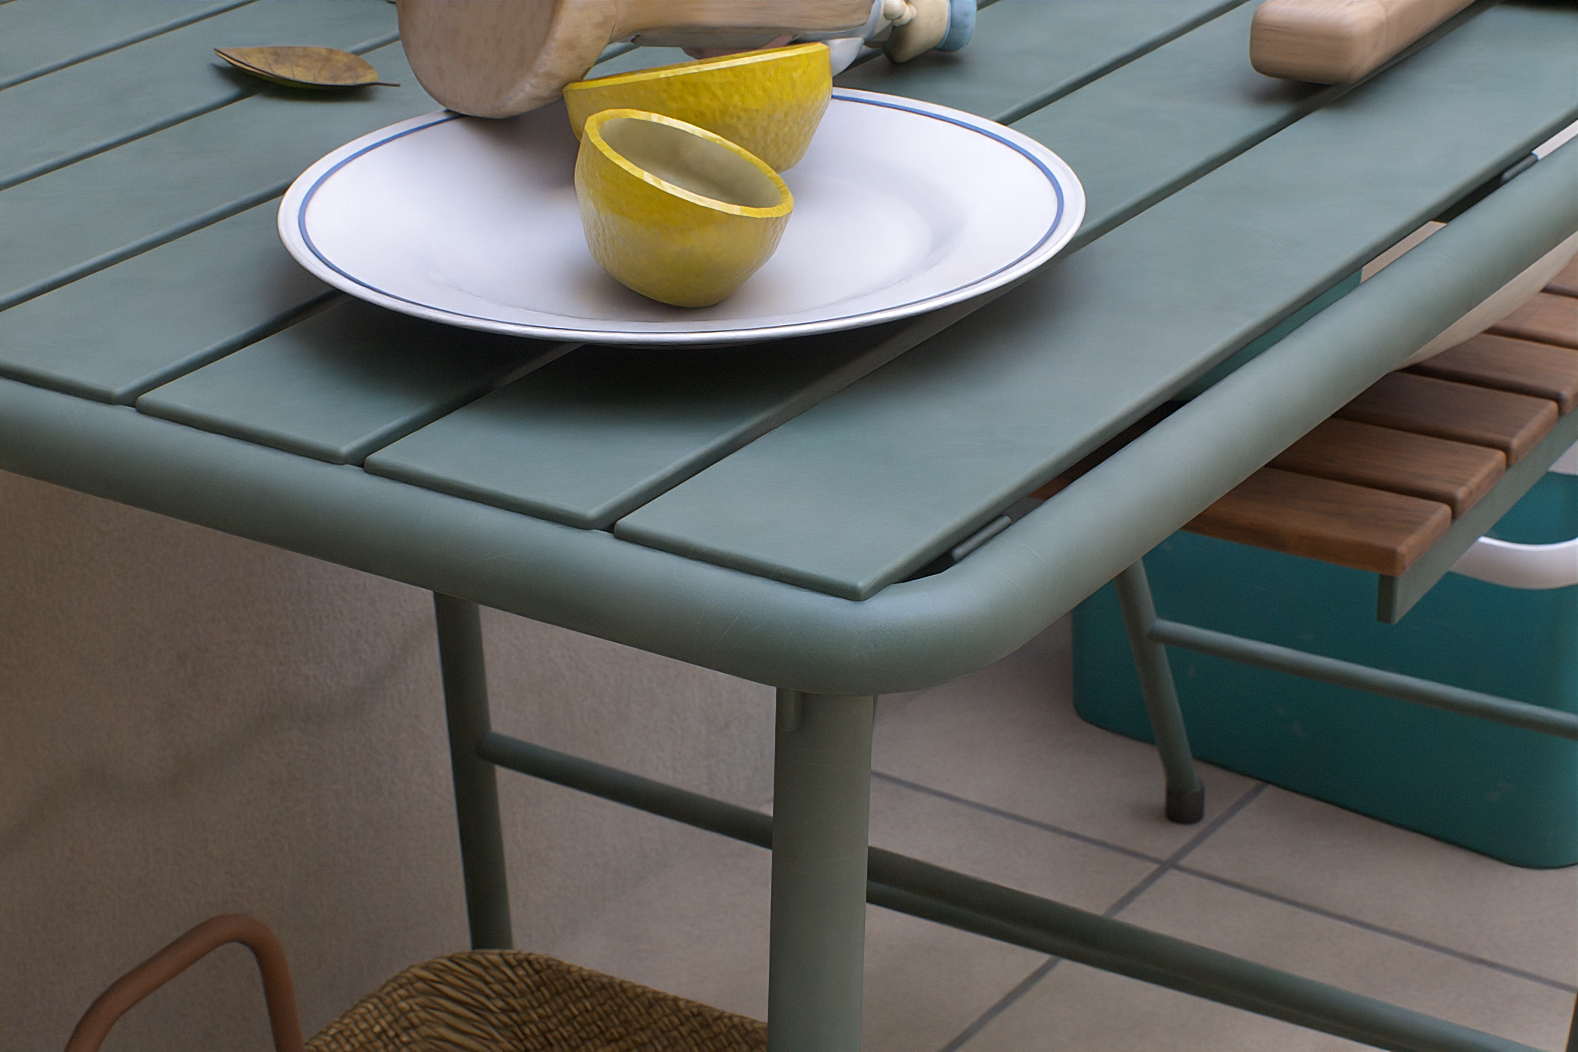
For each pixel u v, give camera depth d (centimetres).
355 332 82.3
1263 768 213.0
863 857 77.7
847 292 82.4
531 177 89.9
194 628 165.1
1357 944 195.9
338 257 82.0
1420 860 204.5
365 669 176.6
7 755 156.6
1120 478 74.7
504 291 82.7
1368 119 96.7
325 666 173.9
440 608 167.6
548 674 190.0
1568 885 201.6
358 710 176.9
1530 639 197.4
